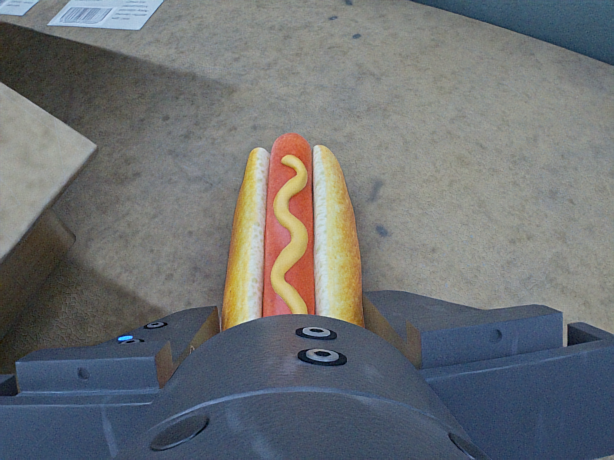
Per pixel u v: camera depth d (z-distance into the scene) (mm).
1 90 117
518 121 269
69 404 85
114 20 355
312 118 279
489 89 284
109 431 85
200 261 234
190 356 80
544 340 98
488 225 234
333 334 71
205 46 324
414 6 335
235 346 69
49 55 340
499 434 87
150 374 96
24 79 327
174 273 232
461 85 287
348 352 64
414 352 103
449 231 233
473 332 97
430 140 265
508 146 259
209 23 339
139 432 52
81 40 345
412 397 54
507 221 234
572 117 269
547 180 245
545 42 307
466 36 313
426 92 285
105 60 327
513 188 244
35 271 225
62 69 328
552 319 97
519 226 232
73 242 244
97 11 366
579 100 276
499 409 87
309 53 311
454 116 273
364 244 233
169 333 141
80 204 259
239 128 279
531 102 277
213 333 166
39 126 116
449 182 249
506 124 268
